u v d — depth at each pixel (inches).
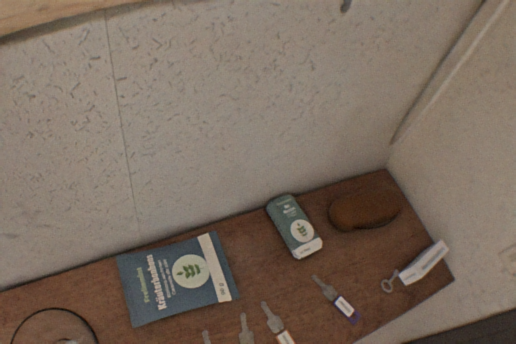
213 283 18.63
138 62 9.67
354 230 21.18
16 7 6.28
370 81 14.29
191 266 18.91
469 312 19.71
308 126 16.17
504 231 15.81
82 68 9.12
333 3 9.60
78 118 10.79
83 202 15.22
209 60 10.53
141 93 10.86
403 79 14.93
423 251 20.53
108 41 8.64
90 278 19.33
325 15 10.02
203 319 18.46
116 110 11.13
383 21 10.87
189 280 18.54
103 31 8.29
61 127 10.84
